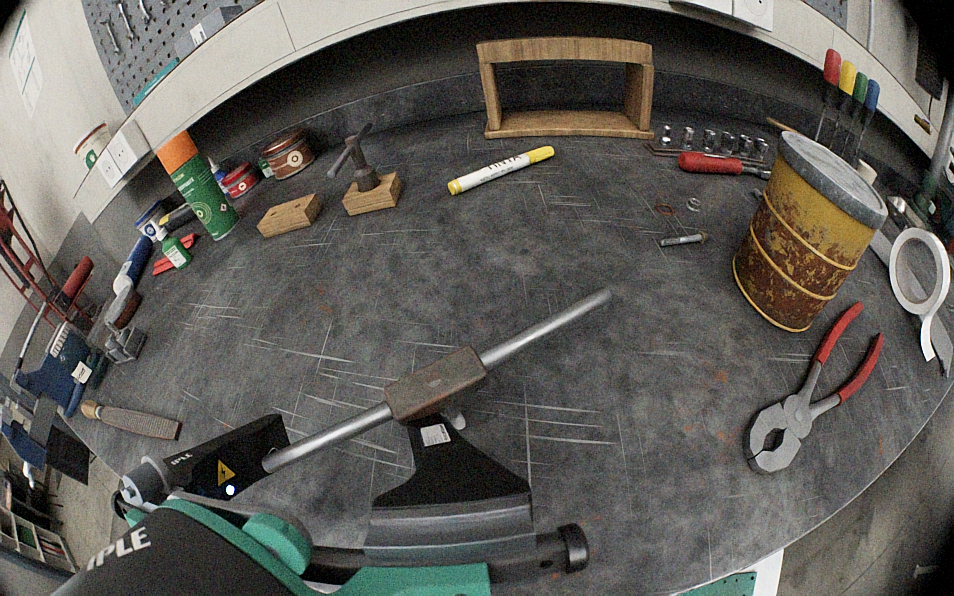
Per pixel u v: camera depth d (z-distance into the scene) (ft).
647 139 1.182
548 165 1.115
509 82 1.544
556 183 1.023
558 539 0.192
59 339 0.658
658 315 0.631
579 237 0.831
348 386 0.675
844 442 0.291
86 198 1.258
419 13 0.886
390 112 1.716
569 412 0.550
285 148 1.532
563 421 0.542
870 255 0.509
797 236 0.379
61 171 1.287
